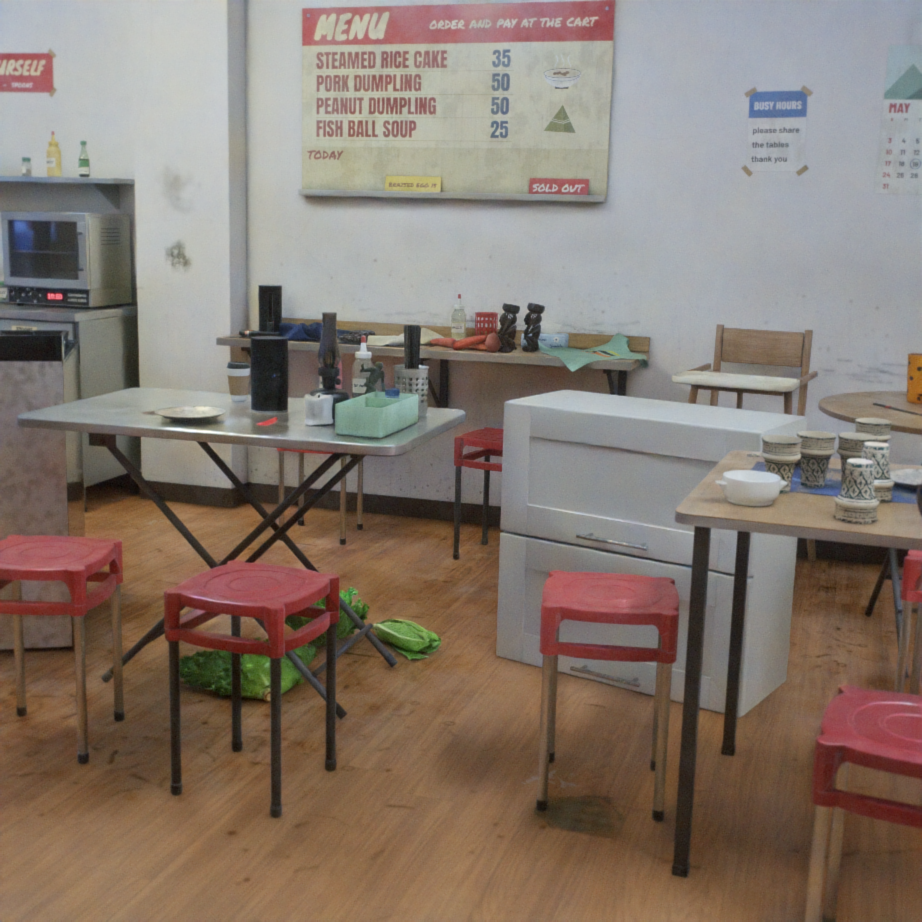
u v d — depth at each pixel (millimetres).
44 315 5109
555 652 2655
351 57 5083
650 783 2881
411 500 5356
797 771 2965
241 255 5357
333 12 5073
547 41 4836
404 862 2499
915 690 3391
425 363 5235
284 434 3025
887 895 2424
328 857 2511
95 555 2939
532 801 2776
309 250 5304
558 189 4911
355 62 5082
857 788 2883
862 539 2203
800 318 4748
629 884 2439
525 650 3624
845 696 2174
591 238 4934
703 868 2507
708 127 4728
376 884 2414
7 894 2345
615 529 3399
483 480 5248
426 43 4980
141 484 3229
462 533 5118
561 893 2399
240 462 5506
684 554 3293
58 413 3243
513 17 4859
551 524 3512
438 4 4956
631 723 3223
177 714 2723
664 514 3316
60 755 2945
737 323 4822
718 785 2880
